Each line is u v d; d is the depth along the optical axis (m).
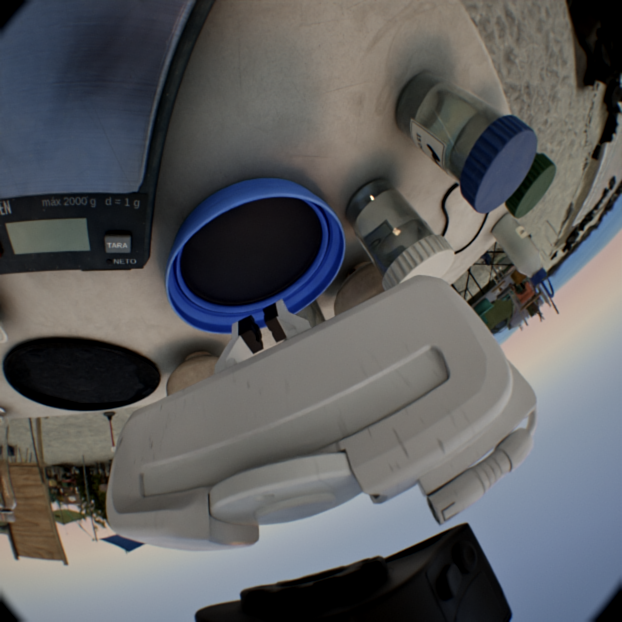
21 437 1.622
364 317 0.101
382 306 0.102
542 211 2.695
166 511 0.054
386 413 0.071
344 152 0.171
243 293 0.271
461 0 0.312
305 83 0.114
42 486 1.018
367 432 0.067
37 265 0.084
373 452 0.062
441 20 0.077
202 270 0.213
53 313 0.150
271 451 0.076
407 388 0.075
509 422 0.058
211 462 0.079
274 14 0.069
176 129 0.107
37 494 0.920
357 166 0.188
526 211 0.168
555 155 1.385
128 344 0.253
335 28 0.084
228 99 0.106
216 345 0.357
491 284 5.155
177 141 0.113
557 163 1.535
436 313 0.088
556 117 0.891
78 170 0.063
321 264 0.274
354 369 0.085
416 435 0.060
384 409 0.073
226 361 0.125
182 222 0.165
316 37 0.088
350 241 0.279
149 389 0.383
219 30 0.068
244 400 0.092
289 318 0.133
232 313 0.282
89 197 0.083
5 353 0.127
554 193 2.266
